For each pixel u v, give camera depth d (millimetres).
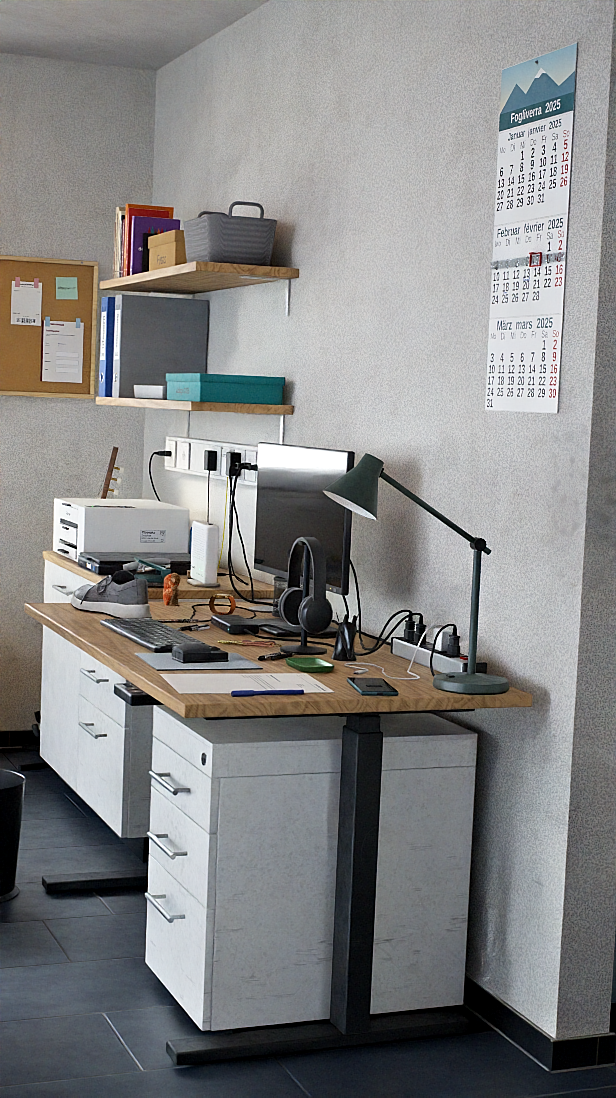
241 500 4893
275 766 3203
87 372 5781
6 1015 3323
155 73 5773
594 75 3045
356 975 3200
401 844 3320
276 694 3035
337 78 4214
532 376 3248
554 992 3160
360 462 3069
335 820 3261
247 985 3228
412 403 3779
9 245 5648
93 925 3912
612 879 3167
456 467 3568
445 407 3620
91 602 4074
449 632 3410
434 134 3679
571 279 3119
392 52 3895
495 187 3407
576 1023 3170
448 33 3616
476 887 3467
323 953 3281
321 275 4308
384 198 3933
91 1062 3108
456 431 3569
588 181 3063
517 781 3304
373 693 3074
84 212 5731
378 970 3330
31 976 3552
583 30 3082
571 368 3117
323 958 3282
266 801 3203
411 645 3509
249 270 4402
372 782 3171
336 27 4222
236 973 3216
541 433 3223
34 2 4827
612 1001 3256
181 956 3330
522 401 3286
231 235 4410
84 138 5705
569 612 3119
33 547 5783
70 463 5801
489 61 3435
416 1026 3270
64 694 5060
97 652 3496
